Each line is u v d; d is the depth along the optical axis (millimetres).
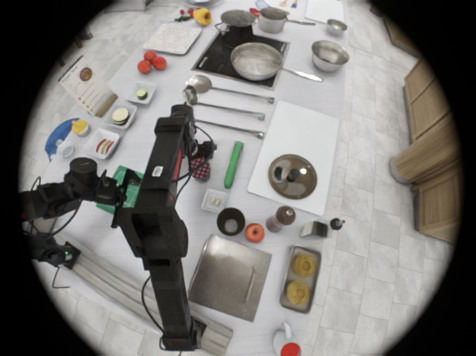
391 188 1738
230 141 765
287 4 1196
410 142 1930
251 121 804
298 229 653
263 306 565
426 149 1365
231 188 695
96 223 628
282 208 488
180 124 395
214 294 566
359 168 1796
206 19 1012
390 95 2196
